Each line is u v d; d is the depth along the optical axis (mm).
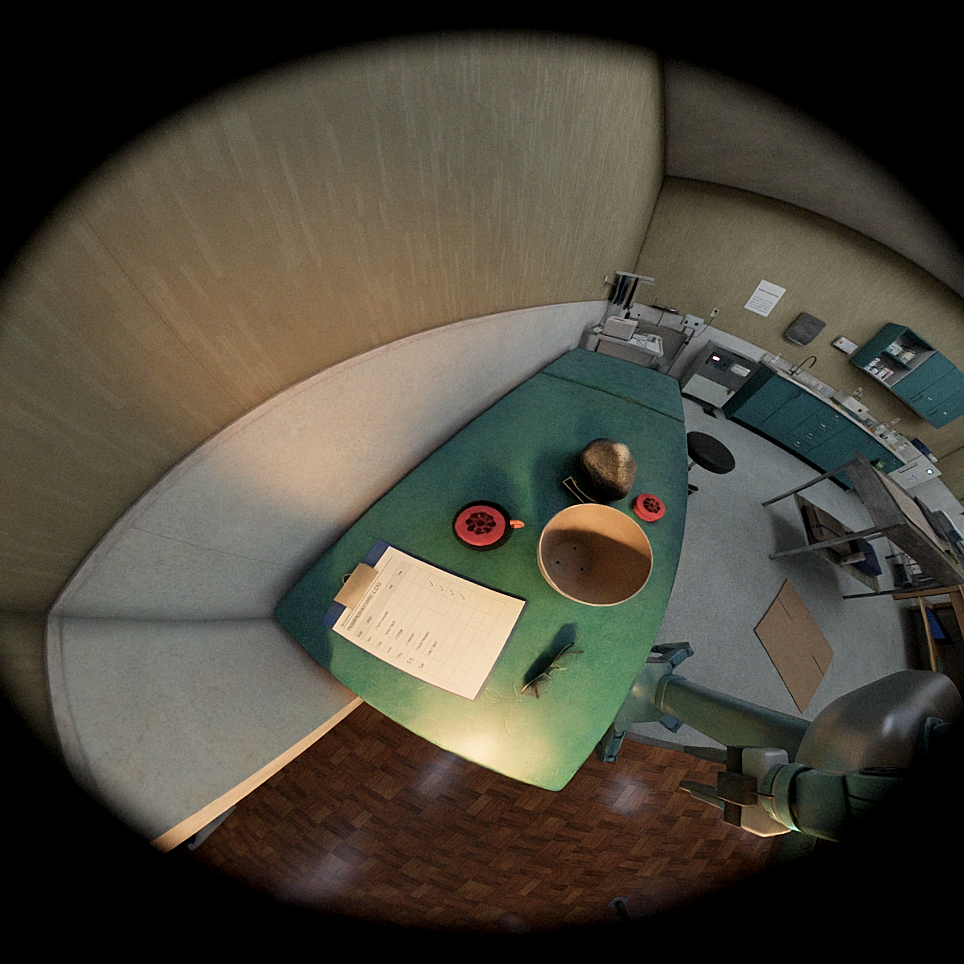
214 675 123
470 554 389
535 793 320
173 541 144
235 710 100
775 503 1236
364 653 268
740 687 510
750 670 554
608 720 198
